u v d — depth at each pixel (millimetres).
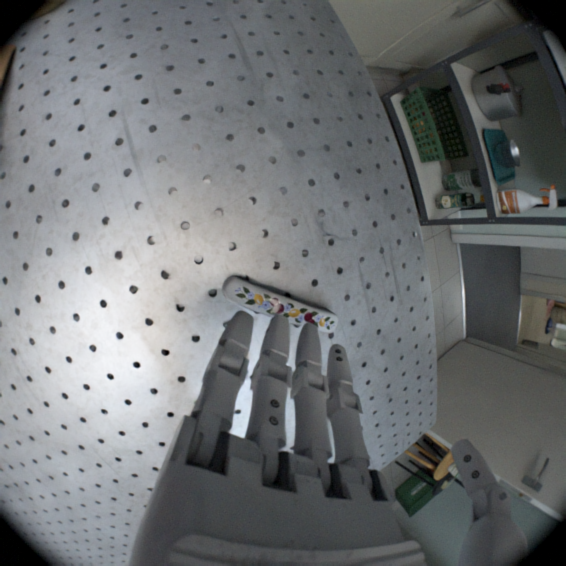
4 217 101
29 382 119
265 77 156
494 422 854
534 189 764
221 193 160
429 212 1113
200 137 148
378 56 766
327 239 194
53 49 84
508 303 1974
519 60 478
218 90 146
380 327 228
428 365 273
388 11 454
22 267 113
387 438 269
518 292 2090
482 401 1014
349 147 190
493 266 1701
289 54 158
